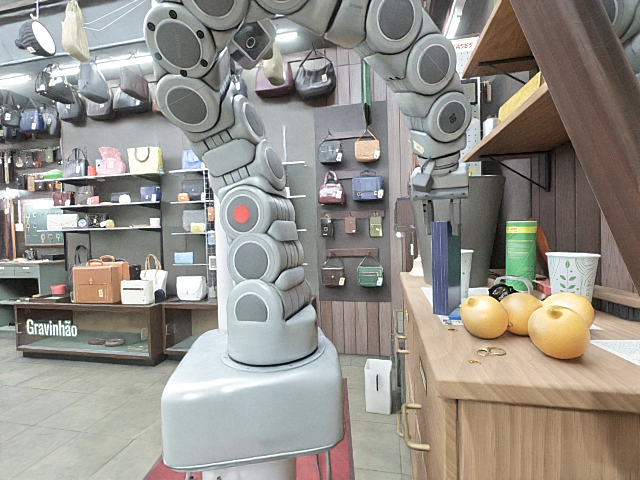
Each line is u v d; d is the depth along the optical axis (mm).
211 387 457
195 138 505
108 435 1597
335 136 2504
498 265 1393
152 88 2856
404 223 1679
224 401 450
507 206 1276
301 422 465
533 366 359
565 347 355
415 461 774
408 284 905
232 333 512
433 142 484
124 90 2423
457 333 478
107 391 2048
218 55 473
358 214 2483
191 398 446
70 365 2480
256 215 508
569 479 328
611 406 307
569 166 853
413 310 622
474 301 441
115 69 2786
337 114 2514
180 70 422
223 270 677
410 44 411
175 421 442
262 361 490
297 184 2598
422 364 571
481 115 1587
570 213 853
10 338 3191
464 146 498
